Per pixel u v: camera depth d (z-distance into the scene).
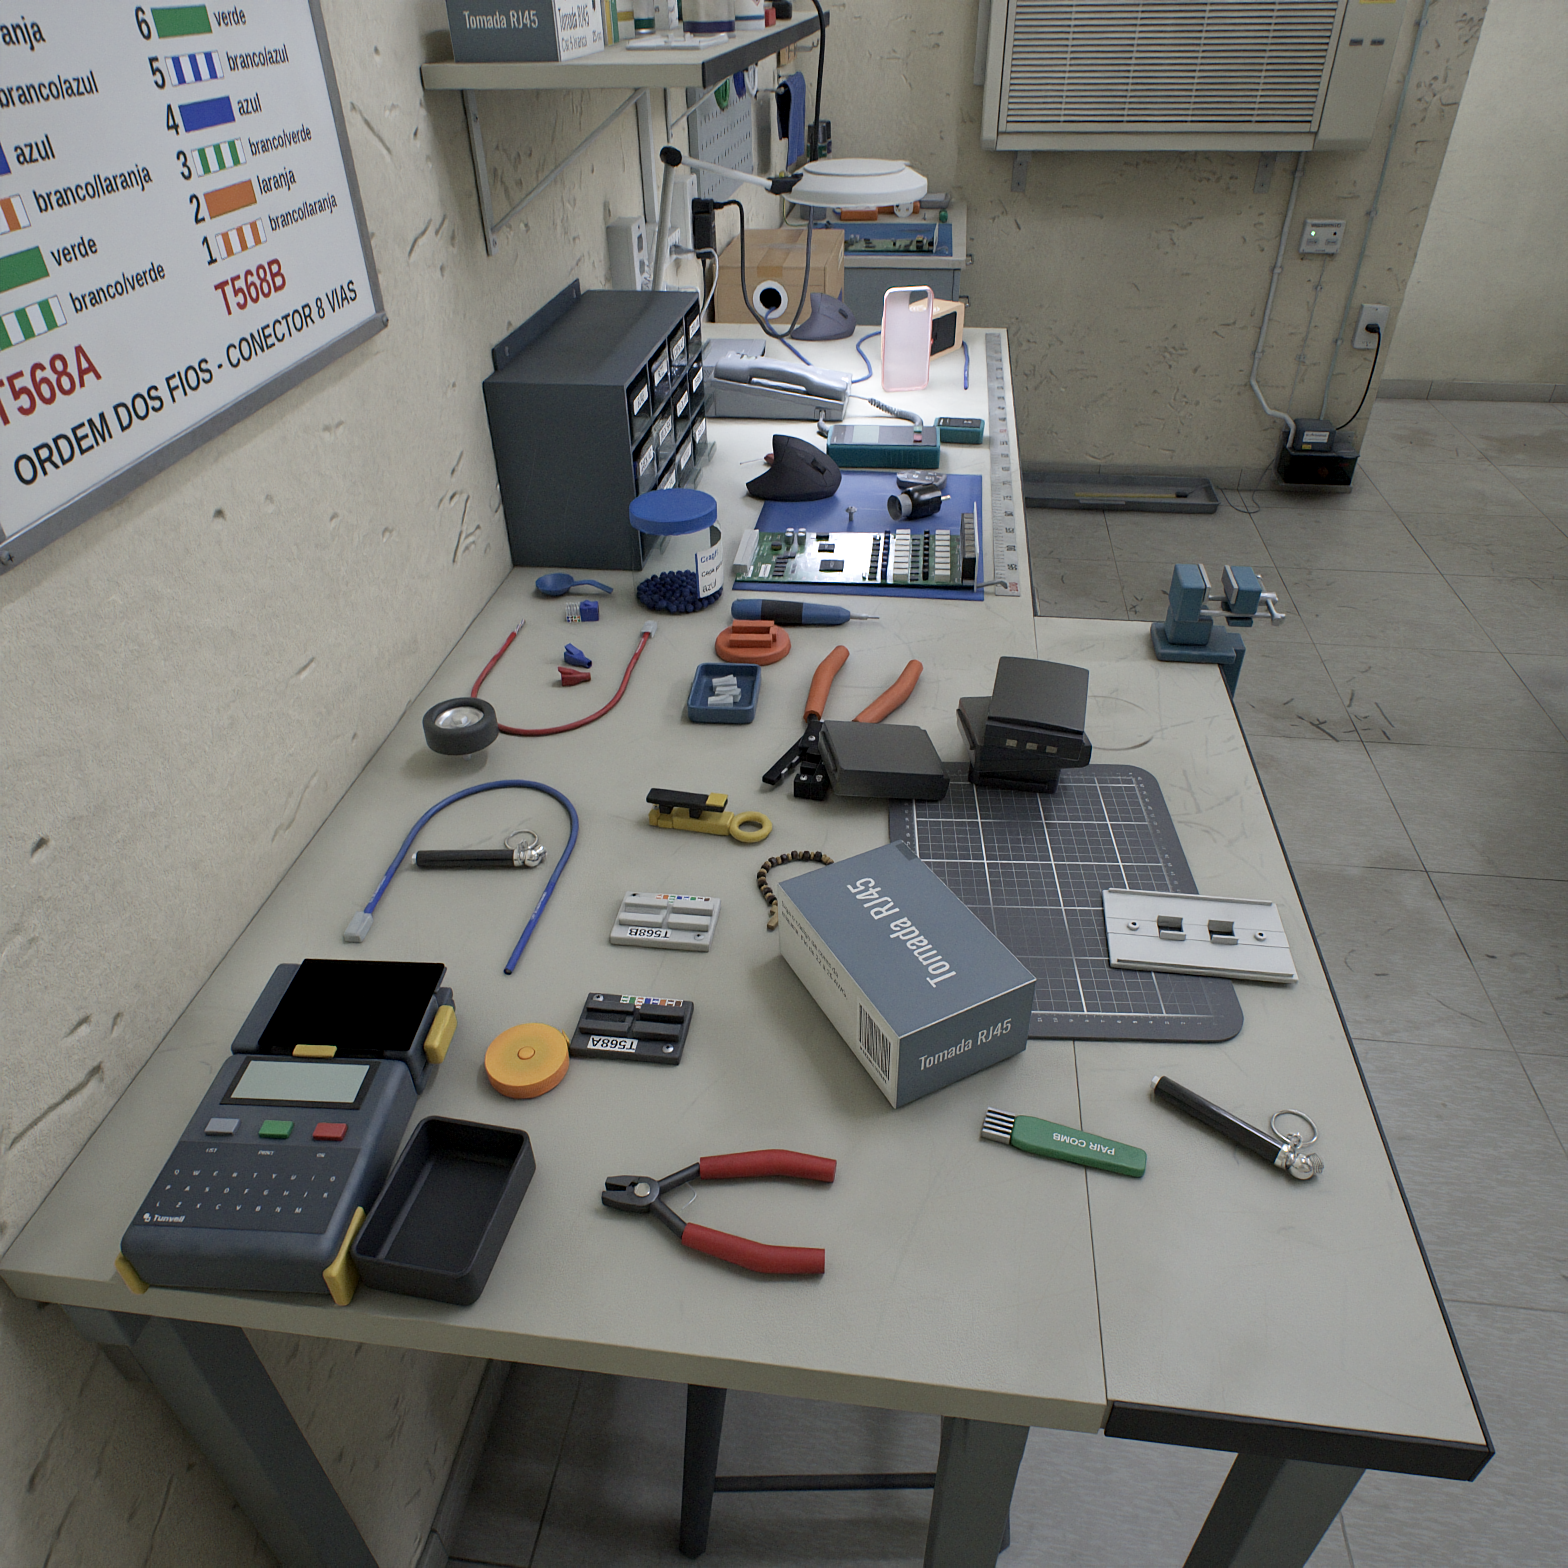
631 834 0.887
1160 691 1.046
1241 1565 0.660
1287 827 2.291
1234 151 3.174
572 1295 0.582
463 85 0.987
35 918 0.614
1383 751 2.501
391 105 0.941
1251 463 3.674
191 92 0.678
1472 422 4.212
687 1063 0.703
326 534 0.885
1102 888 0.823
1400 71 3.018
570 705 1.042
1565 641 2.883
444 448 1.086
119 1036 0.687
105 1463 0.699
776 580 1.232
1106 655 1.101
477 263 1.133
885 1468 1.332
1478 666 2.789
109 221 0.619
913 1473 1.212
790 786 0.935
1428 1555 1.251
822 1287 0.583
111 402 0.630
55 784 0.622
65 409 0.597
